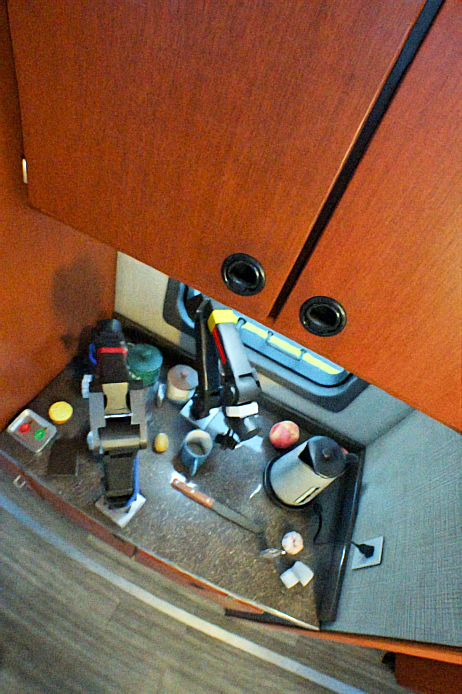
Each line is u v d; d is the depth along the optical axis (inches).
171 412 38.35
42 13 11.46
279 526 32.65
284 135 11.66
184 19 10.00
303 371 39.15
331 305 15.73
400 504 27.23
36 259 24.36
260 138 12.08
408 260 12.82
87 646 42.28
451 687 38.33
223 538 30.24
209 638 48.11
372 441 39.69
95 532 45.28
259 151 12.46
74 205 18.07
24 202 20.08
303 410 41.10
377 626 20.51
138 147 14.24
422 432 30.15
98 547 53.48
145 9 10.18
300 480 30.64
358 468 38.04
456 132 9.20
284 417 42.26
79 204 17.88
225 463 36.01
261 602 26.78
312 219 13.49
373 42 8.57
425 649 16.16
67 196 17.82
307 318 16.89
